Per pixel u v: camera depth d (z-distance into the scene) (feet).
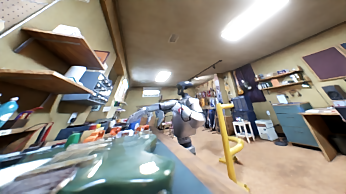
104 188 0.433
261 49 9.325
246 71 12.291
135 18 5.023
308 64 7.686
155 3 4.418
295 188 3.464
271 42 8.346
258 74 11.085
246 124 9.241
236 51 9.230
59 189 0.417
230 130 9.996
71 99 2.921
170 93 20.059
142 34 6.097
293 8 5.360
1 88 1.578
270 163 4.957
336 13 5.990
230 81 13.566
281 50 9.658
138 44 6.952
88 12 3.034
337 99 5.868
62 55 2.384
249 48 8.938
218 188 0.530
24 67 1.803
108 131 2.574
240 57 10.539
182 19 5.347
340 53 6.507
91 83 3.312
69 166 0.559
